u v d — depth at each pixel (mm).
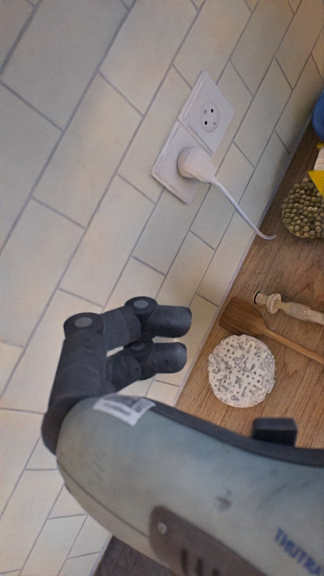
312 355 504
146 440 119
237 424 546
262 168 615
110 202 439
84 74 377
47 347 435
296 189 607
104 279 463
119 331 205
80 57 369
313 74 639
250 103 553
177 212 514
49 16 340
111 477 120
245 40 511
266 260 616
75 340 186
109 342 203
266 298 563
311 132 652
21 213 373
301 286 562
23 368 422
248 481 105
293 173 645
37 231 389
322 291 539
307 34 599
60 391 156
